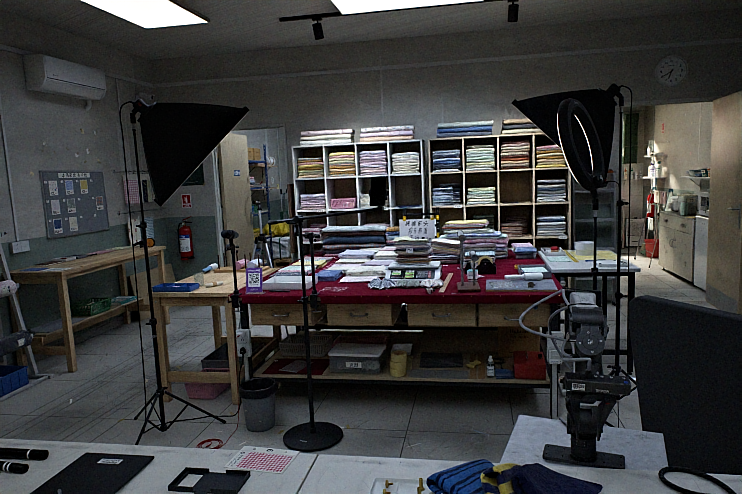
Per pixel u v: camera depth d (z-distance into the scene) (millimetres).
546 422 1681
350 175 6000
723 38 5456
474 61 5874
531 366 3299
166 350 3745
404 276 3613
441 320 3311
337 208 6061
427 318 3324
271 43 5993
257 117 6395
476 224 4390
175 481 1326
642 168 9731
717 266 5455
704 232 6081
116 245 5848
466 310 3276
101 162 5638
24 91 4688
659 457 1454
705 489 1213
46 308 4883
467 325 3288
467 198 5821
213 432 3289
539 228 5729
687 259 6576
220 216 6701
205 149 2971
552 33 5721
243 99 6394
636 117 9551
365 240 4849
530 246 4571
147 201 6080
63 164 5117
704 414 2226
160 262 5738
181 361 4614
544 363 3310
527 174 5946
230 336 3614
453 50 5915
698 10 5418
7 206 4496
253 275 3453
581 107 2725
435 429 3202
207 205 6654
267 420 3269
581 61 5710
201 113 3020
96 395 3948
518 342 3685
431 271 3628
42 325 4703
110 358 4775
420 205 6041
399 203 6231
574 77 5743
